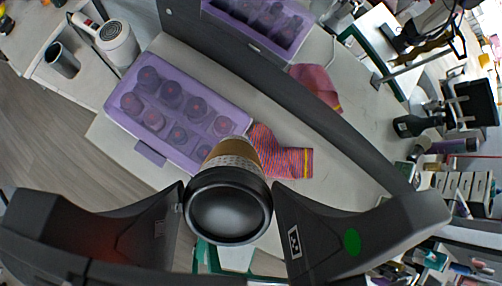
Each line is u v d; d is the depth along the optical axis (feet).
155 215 0.284
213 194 0.409
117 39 1.109
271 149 1.535
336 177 1.739
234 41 1.183
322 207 0.289
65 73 1.509
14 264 2.601
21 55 1.082
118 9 1.592
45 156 3.319
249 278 1.471
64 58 1.357
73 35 1.497
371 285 1.800
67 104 3.541
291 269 0.343
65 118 3.517
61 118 3.487
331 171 1.730
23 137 3.129
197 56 1.527
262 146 1.502
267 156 1.500
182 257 3.975
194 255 3.420
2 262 2.426
